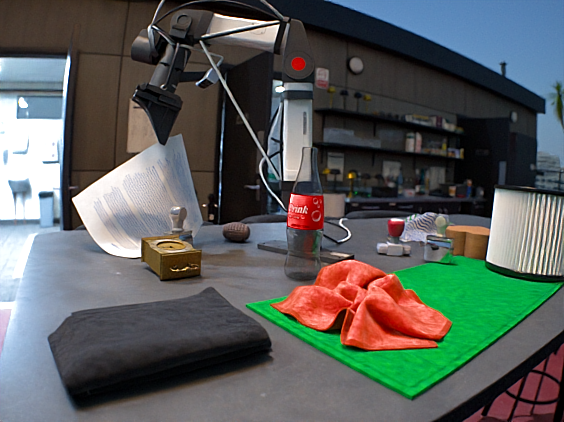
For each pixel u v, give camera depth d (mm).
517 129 6220
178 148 825
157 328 338
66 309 427
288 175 766
